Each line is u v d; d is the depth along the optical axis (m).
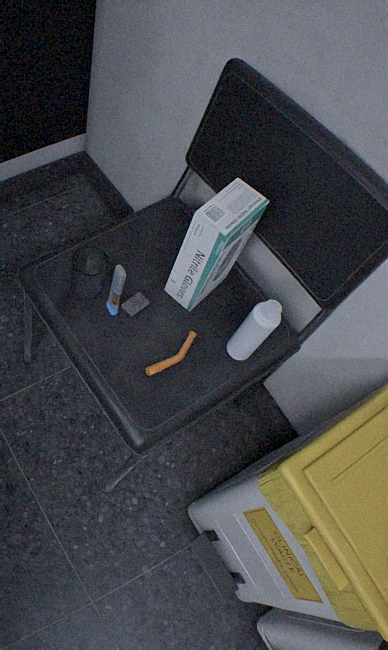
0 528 1.212
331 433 0.685
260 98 0.724
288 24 0.699
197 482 1.260
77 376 1.397
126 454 1.297
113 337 0.903
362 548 0.602
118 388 0.859
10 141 1.462
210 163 0.885
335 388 1.003
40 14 1.119
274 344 0.895
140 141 1.309
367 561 0.594
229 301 0.936
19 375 1.399
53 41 1.210
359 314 0.854
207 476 1.266
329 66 0.672
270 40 0.749
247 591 1.024
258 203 0.741
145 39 1.062
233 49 0.838
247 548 0.921
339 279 0.737
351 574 0.594
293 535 0.706
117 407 0.846
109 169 1.560
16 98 1.326
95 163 1.631
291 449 0.820
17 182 1.625
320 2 0.626
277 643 0.974
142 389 0.858
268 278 1.073
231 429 1.323
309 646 0.817
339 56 0.646
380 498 0.632
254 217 0.745
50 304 0.935
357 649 0.668
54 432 1.325
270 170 0.772
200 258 0.794
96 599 1.133
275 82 0.789
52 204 1.676
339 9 0.605
